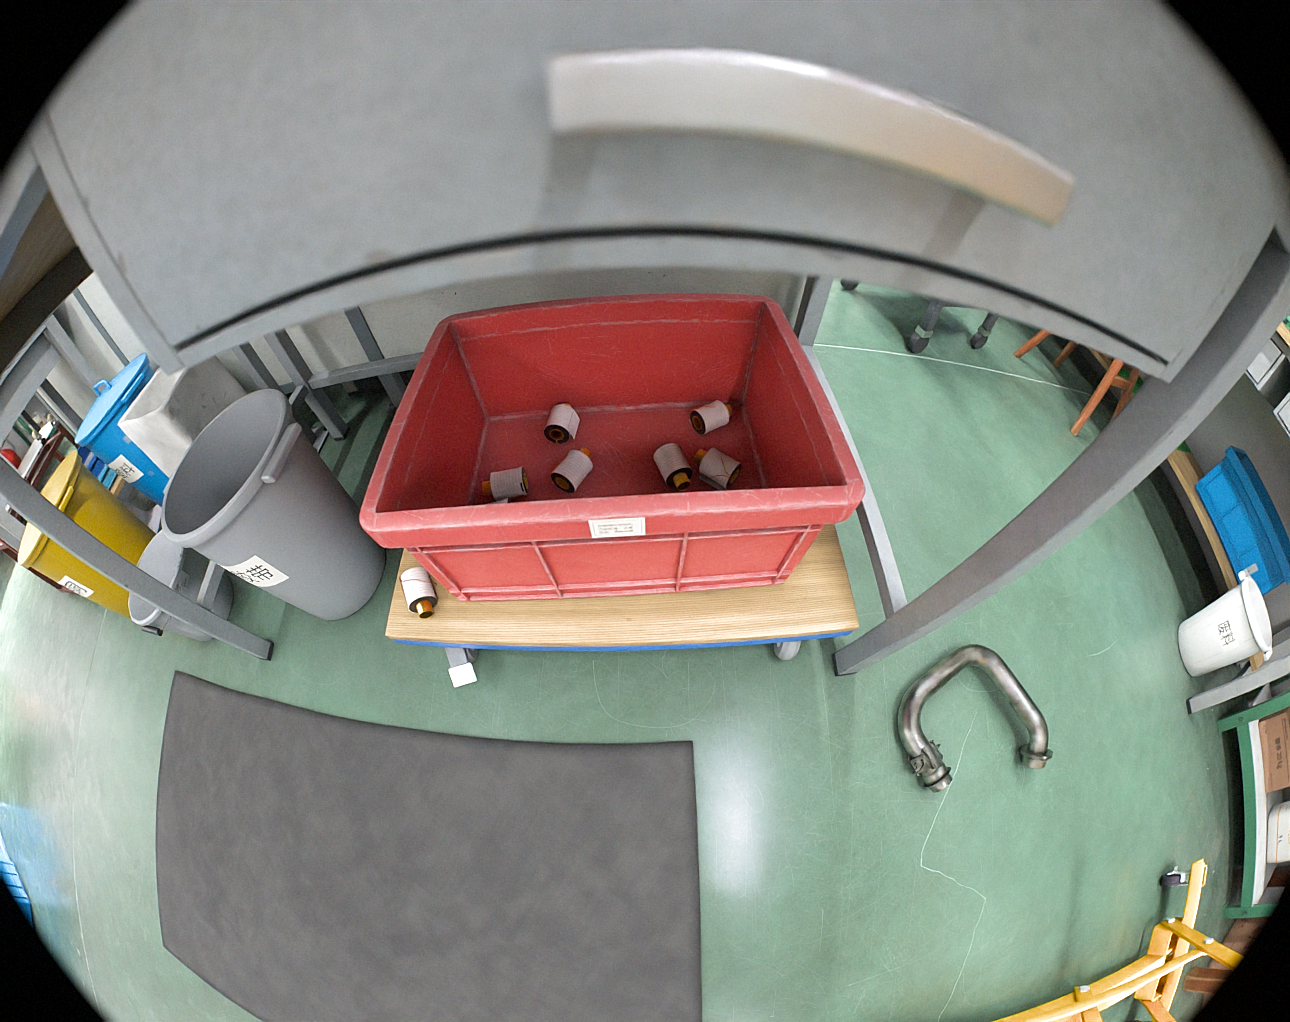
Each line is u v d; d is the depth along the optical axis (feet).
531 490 1.924
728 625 1.641
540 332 1.749
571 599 1.699
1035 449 2.870
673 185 0.232
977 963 1.000
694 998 1.130
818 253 0.279
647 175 0.226
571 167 0.217
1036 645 1.967
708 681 1.990
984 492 2.596
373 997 0.958
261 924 1.026
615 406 2.188
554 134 0.195
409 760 1.719
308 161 0.167
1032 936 0.987
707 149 0.208
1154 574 2.147
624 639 1.614
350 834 1.467
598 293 2.353
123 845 0.900
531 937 1.296
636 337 1.821
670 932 1.332
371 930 1.194
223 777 1.472
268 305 0.277
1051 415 3.157
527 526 1.106
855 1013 0.990
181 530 1.197
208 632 1.465
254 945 0.924
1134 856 1.010
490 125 0.183
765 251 0.281
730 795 1.696
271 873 1.234
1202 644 1.459
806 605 1.678
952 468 2.708
